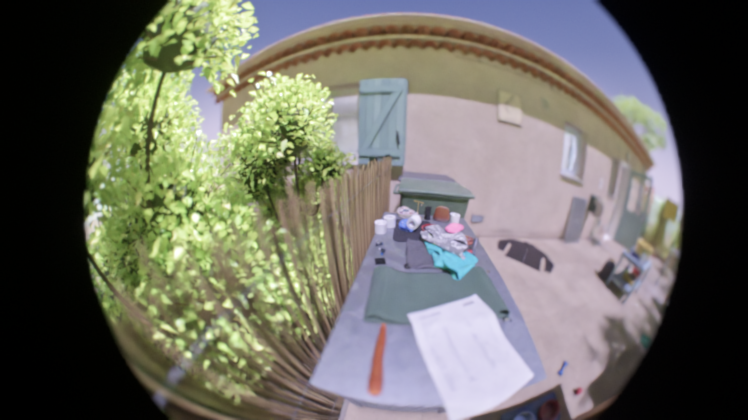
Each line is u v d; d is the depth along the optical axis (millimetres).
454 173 2099
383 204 1359
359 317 358
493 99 1636
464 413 126
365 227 812
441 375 210
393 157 2065
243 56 278
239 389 76
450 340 287
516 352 211
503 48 1190
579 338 444
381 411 447
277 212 1047
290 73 1872
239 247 155
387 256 613
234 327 118
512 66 1349
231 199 434
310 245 335
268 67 1705
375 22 1232
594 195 1539
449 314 344
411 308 372
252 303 169
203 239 237
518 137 1738
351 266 632
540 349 581
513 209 2099
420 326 321
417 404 156
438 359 246
